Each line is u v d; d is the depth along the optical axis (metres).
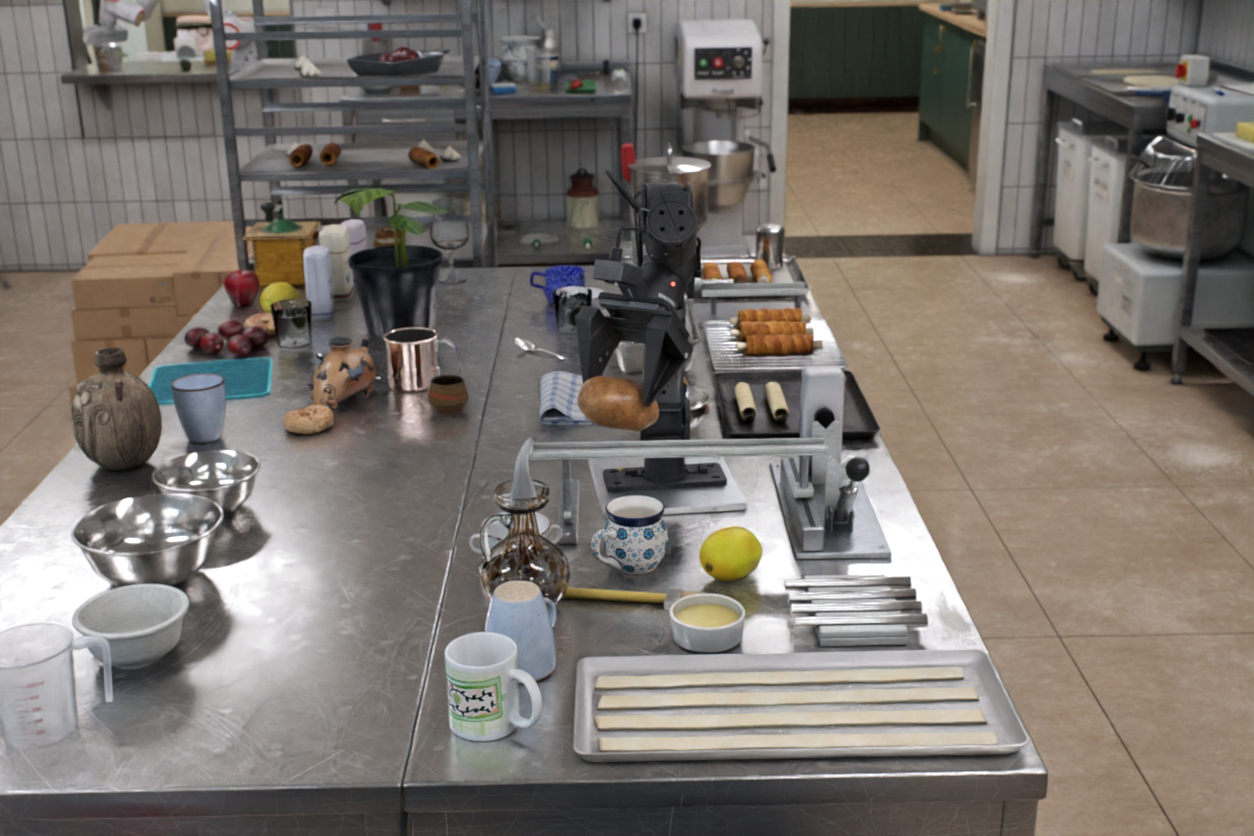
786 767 1.590
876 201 8.264
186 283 5.018
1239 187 5.200
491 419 2.617
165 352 3.014
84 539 2.019
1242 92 5.199
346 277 3.330
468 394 2.745
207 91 6.761
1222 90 5.262
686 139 6.625
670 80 6.774
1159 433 4.834
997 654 3.492
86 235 6.989
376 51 6.457
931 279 6.682
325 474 2.387
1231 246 5.312
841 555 2.066
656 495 2.258
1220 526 4.149
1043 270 6.803
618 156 6.894
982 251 7.068
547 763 1.603
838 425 2.261
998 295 6.417
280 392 2.770
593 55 6.730
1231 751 3.097
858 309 6.243
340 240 3.293
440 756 1.619
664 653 1.825
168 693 1.752
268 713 1.707
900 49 11.377
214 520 2.067
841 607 1.878
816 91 11.481
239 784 1.574
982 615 3.675
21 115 6.788
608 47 6.718
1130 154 5.675
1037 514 4.243
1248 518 4.197
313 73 3.694
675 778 1.576
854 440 2.497
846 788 1.581
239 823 1.595
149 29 10.902
